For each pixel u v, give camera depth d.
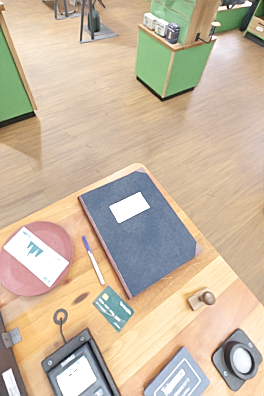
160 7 1.853
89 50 2.814
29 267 0.468
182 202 1.633
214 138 2.054
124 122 2.076
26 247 0.486
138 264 0.476
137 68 2.364
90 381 0.346
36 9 3.458
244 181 1.793
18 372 0.366
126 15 3.584
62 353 0.373
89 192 0.567
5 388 0.308
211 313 0.451
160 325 0.433
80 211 0.558
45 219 0.538
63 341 0.406
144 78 2.342
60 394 0.333
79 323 0.424
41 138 1.881
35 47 2.757
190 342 0.421
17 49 2.698
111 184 0.586
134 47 2.957
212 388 0.384
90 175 1.703
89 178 1.687
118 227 0.520
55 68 2.515
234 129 2.152
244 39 3.426
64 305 0.439
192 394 0.367
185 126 2.115
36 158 1.756
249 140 2.080
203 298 0.412
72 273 0.474
